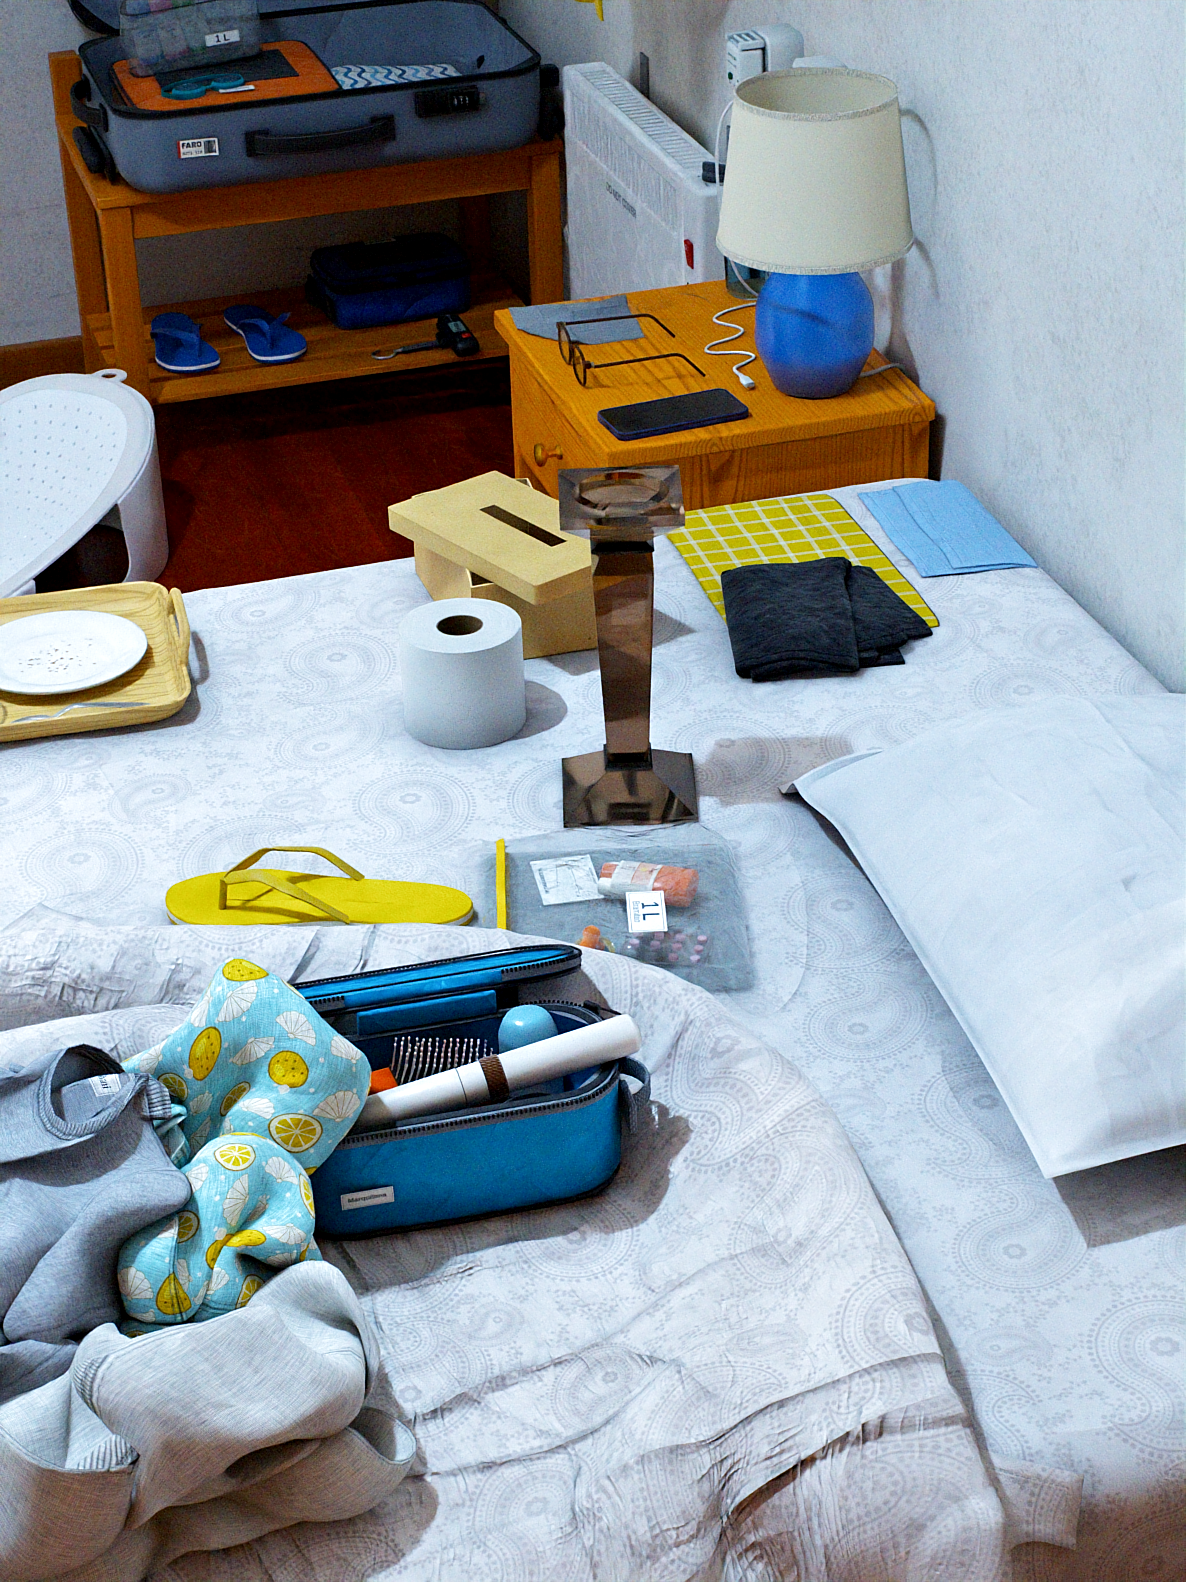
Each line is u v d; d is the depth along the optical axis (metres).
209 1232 1.880
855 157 3.062
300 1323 1.879
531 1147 2.037
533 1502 1.827
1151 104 2.646
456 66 4.604
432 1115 2.019
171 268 4.821
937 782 2.373
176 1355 1.745
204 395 4.442
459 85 4.218
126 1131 1.939
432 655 2.644
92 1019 2.135
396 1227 2.052
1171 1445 1.877
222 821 2.590
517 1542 1.786
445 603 2.724
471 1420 1.891
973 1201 2.089
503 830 2.556
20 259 4.741
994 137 2.989
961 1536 1.763
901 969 2.353
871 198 3.086
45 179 4.692
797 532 3.056
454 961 2.231
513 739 2.699
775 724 2.709
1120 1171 2.114
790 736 2.689
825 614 2.818
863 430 3.211
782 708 2.735
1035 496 3.046
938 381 3.247
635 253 3.951
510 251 4.976
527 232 4.846
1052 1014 2.116
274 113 4.158
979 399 3.144
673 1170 2.075
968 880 2.255
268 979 1.993
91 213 4.660
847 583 2.894
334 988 2.197
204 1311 1.869
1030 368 3.003
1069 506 2.969
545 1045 2.047
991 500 3.161
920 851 2.323
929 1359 1.856
